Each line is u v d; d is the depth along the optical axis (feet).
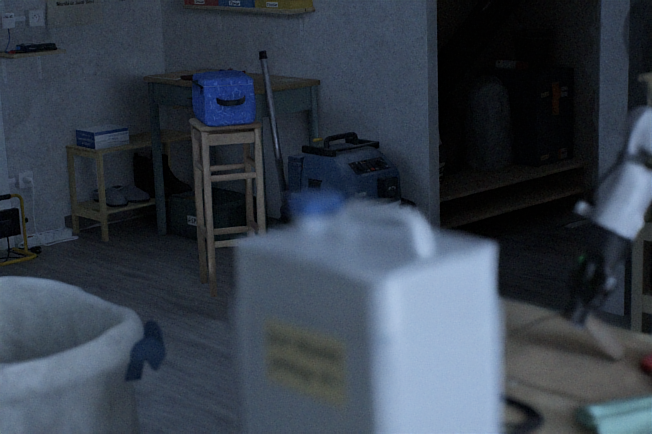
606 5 15.685
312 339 4.199
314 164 17.881
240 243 4.419
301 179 18.091
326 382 4.186
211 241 17.588
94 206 21.437
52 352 10.879
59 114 21.352
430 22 17.946
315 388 4.233
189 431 13.139
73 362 9.126
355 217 4.316
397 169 18.063
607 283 6.809
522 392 6.672
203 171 17.367
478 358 4.269
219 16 21.227
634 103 15.811
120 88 22.087
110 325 10.136
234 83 17.091
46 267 19.622
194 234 20.912
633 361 7.031
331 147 18.200
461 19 21.397
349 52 19.133
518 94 21.181
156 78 20.562
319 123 19.908
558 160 21.571
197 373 14.805
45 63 21.041
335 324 4.103
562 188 21.650
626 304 16.329
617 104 15.823
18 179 20.860
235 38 21.044
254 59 20.784
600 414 6.160
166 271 19.155
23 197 21.120
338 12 19.153
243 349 4.494
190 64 22.068
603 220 6.895
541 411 6.412
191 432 13.111
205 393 14.172
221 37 21.309
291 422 4.364
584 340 7.396
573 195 21.976
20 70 20.754
